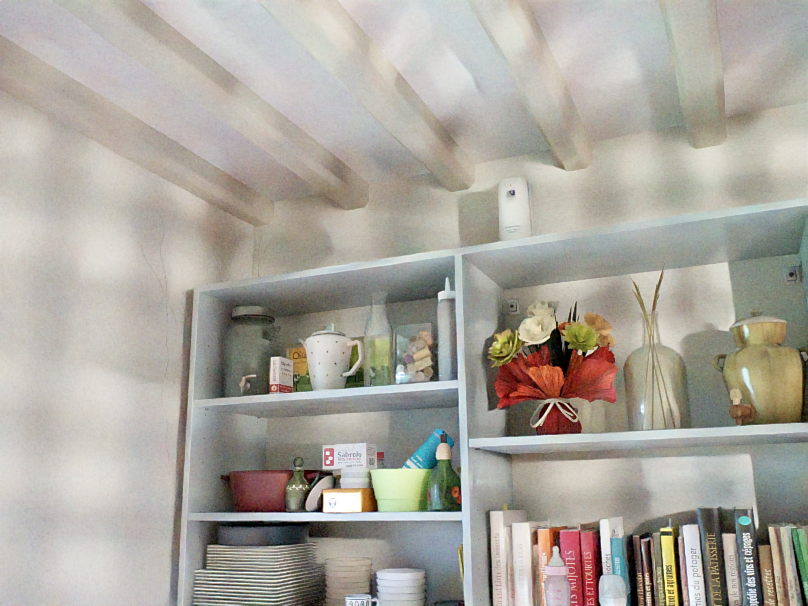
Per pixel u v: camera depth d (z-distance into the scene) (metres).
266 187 2.427
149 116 1.968
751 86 1.859
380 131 2.068
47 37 1.624
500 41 1.542
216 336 2.181
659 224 1.658
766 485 1.782
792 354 1.580
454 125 2.040
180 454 2.104
